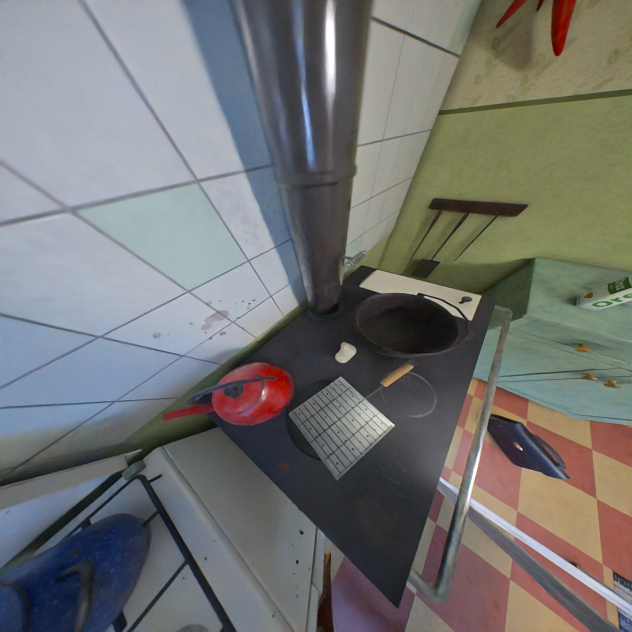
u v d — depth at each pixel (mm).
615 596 519
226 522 341
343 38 122
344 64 132
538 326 574
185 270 264
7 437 223
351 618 625
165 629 254
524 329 616
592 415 824
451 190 717
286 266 447
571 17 359
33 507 272
